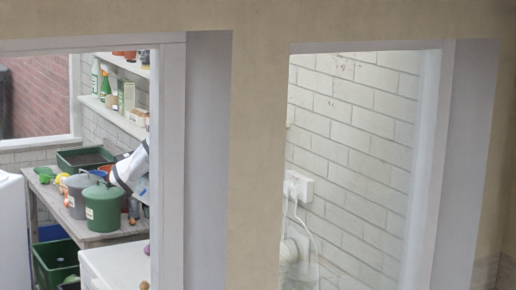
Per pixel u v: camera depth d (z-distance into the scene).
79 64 5.037
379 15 1.572
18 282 4.083
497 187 1.918
